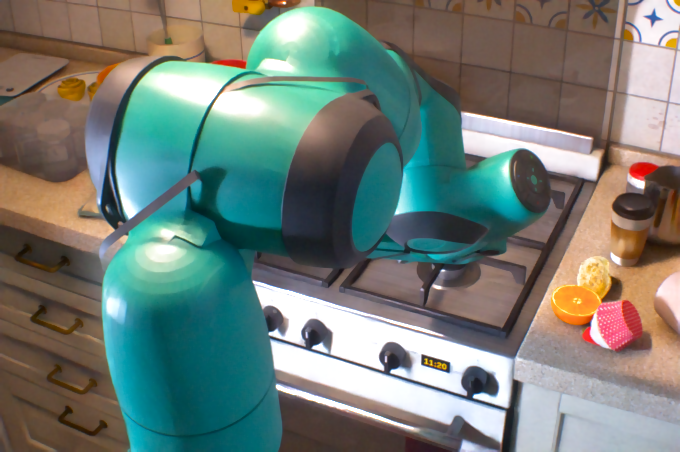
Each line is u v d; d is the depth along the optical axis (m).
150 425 0.561
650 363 1.194
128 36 2.046
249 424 0.580
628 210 1.326
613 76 1.594
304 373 1.437
